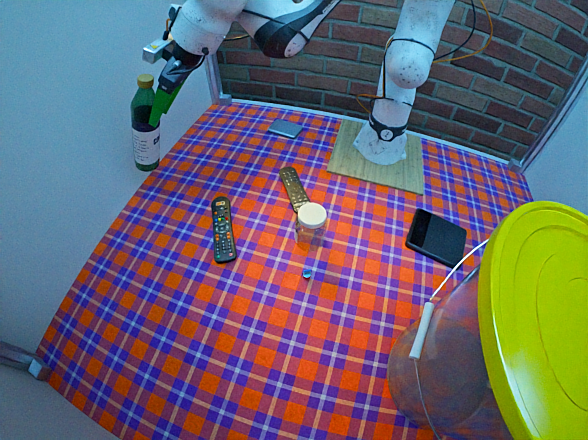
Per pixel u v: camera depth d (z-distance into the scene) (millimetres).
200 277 598
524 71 685
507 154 970
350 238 668
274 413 432
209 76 940
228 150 865
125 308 541
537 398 137
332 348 510
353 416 428
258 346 511
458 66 780
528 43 607
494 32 635
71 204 527
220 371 476
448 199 754
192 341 509
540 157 750
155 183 775
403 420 418
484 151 1007
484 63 732
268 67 1019
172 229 675
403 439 395
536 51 612
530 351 166
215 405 436
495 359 159
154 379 455
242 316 547
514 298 196
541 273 208
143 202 730
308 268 618
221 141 894
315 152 861
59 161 466
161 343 501
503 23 599
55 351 457
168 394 440
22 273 412
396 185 768
